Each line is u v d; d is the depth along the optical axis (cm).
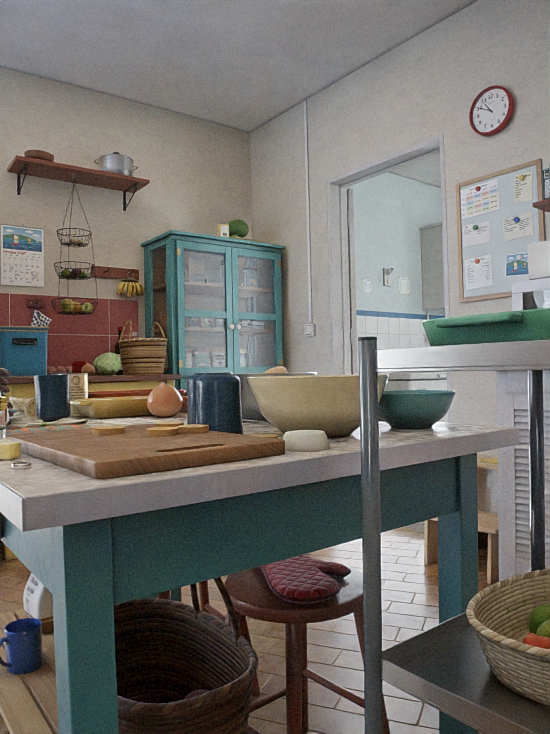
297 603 106.1
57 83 345.3
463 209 283.6
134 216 375.0
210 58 325.5
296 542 74.4
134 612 108.7
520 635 71.9
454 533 95.9
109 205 364.7
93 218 358.2
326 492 77.8
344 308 366.6
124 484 54.6
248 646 90.1
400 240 534.4
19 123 331.6
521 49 257.4
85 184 354.0
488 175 271.5
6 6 269.8
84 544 56.9
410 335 538.9
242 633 153.2
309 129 377.6
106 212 363.4
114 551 59.6
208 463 64.7
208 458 64.7
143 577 61.5
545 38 248.0
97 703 57.2
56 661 59.0
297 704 101.7
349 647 179.8
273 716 143.5
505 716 56.0
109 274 362.4
